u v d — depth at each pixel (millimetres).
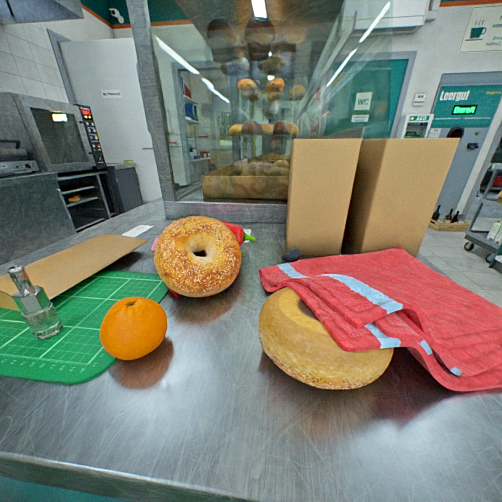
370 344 152
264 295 299
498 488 131
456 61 2767
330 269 327
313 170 338
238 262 305
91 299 288
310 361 157
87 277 309
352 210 435
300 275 304
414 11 2475
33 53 2099
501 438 153
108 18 2957
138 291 303
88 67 2382
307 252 399
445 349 204
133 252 421
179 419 164
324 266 332
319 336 162
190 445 150
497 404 173
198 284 264
